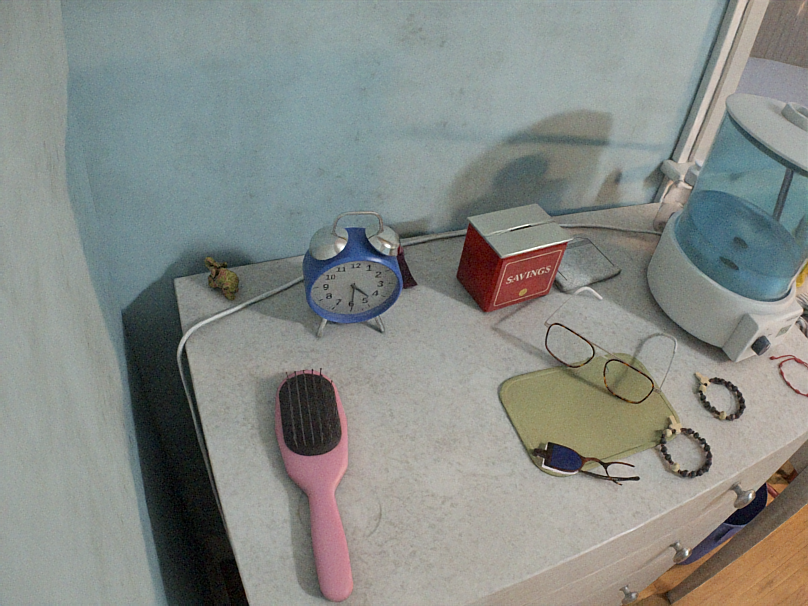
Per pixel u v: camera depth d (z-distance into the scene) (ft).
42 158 1.136
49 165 1.212
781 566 4.536
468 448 1.879
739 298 2.112
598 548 1.694
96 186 1.948
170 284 2.392
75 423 1.073
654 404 2.079
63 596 0.680
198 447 3.245
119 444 1.583
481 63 2.206
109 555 1.053
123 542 1.241
